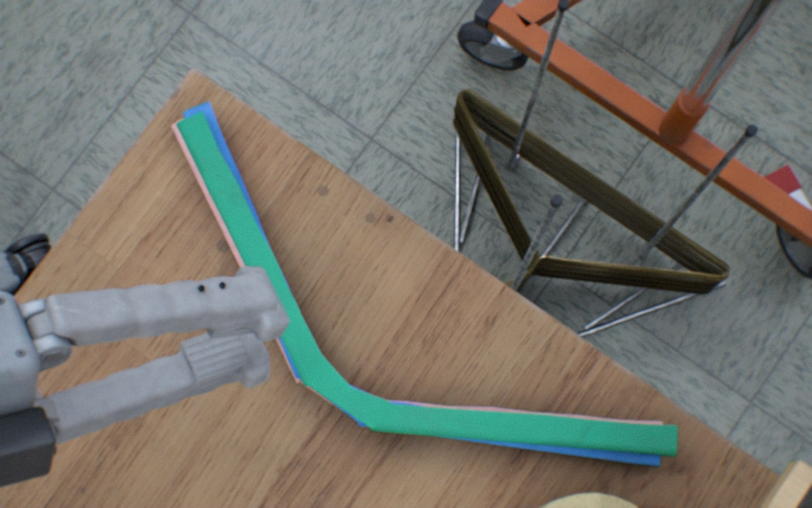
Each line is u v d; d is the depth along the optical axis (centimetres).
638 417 104.4
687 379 195.3
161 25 203.8
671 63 203.2
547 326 105.5
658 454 101.3
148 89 202.1
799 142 201.3
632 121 186.2
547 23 204.2
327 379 101.6
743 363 195.7
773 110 202.1
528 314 105.7
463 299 105.8
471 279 106.1
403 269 106.2
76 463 103.6
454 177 200.1
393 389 104.6
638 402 104.6
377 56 203.2
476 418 101.3
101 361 104.9
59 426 74.7
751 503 103.3
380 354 105.1
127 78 202.4
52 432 68.6
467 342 105.3
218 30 203.7
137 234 106.6
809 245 184.8
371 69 202.8
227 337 78.1
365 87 202.4
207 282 73.2
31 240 170.7
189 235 106.6
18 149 200.5
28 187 199.5
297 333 102.2
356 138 201.0
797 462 81.2
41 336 67.9
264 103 201.9
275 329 74.2
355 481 103.4
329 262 106.3
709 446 104.0
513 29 187.2
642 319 196.7
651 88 202.6
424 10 204.4
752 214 199.4
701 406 194.6
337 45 203.4
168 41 203.4
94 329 68.6
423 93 202.3
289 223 106.8
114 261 106.2
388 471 103.6
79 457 103.6
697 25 204.3
